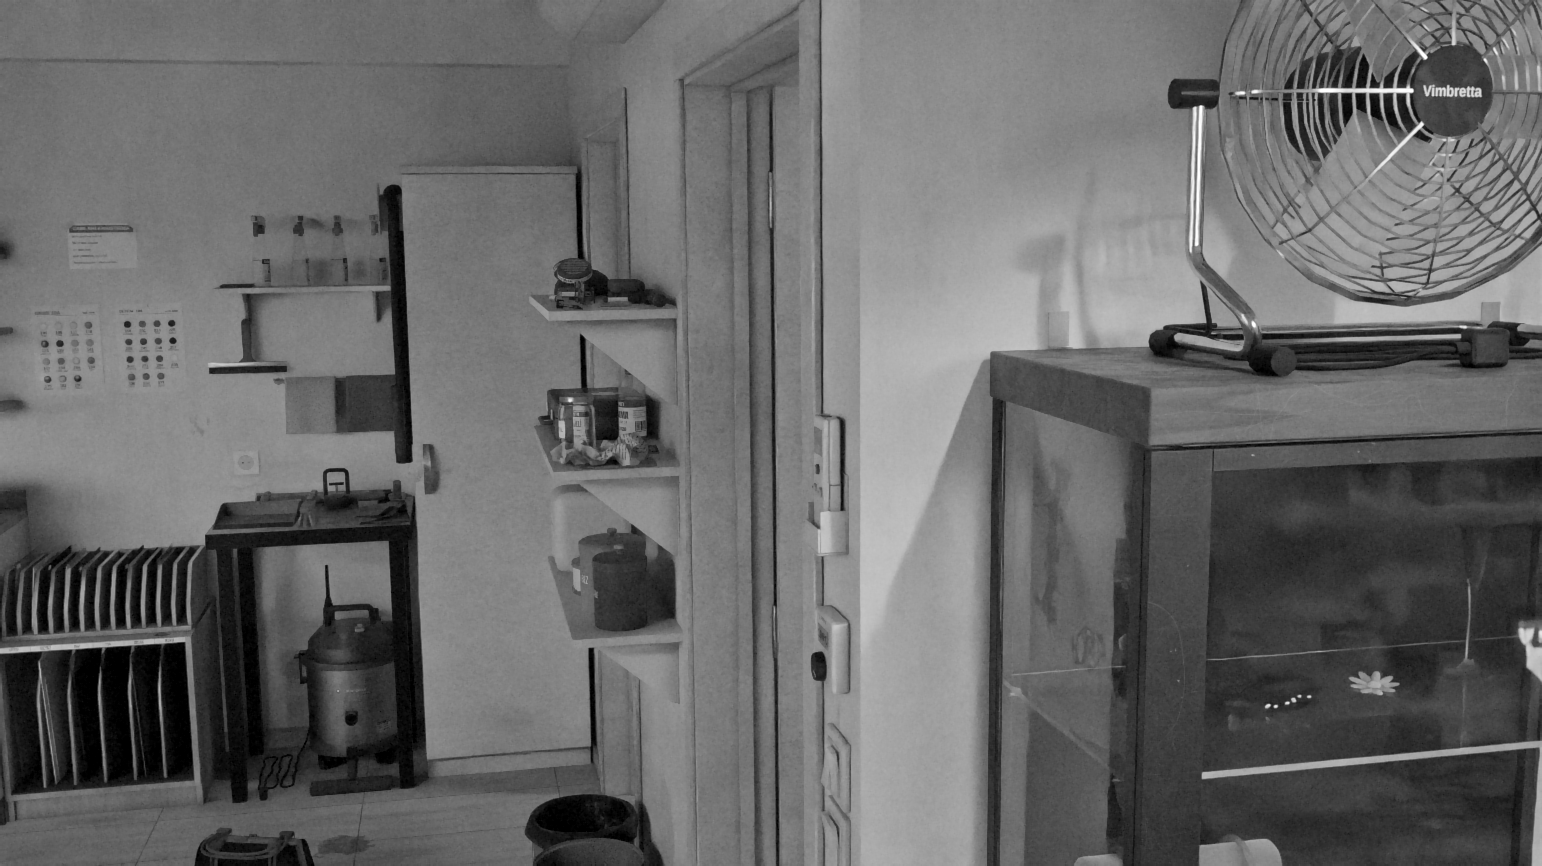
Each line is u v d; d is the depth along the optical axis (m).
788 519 2.772
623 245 3.606
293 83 4.998
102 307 4.968
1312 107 1.382
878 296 1.596
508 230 4.734
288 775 5.013
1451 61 1.391
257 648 5.168
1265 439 1.278
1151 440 1.256
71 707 4.648
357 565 5.262
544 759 5.058
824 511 1.675
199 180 4.978
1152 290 1.662
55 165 4.878
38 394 4.959
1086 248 1.638
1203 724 1.306
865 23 1.552
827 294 1.729
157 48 4.789
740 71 2.435
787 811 2.852
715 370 2.752
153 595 4.834
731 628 2.827
